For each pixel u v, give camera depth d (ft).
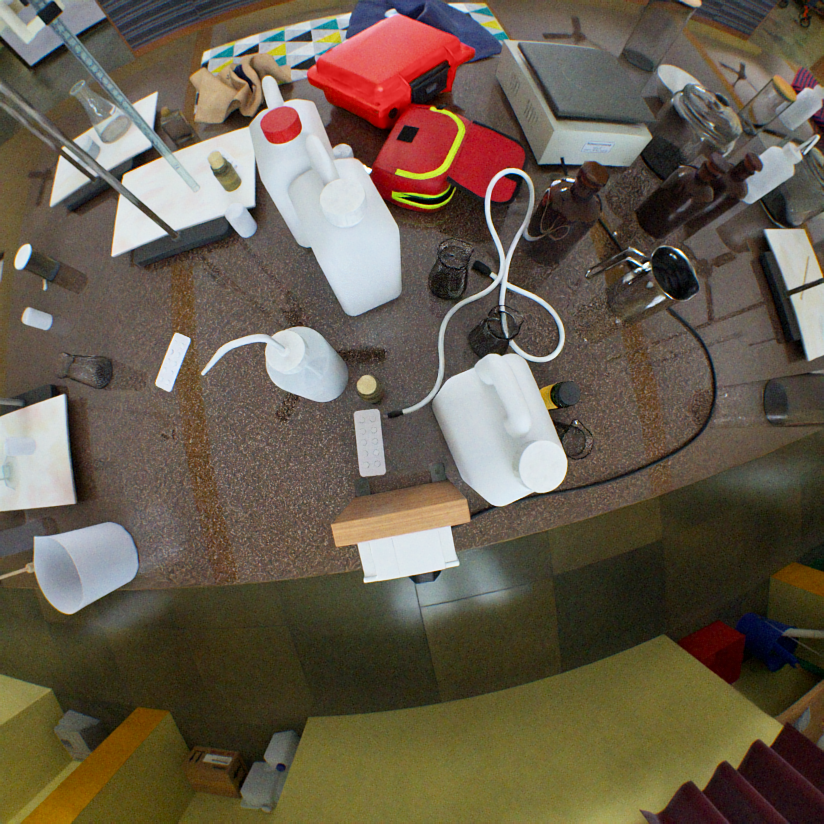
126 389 1.608
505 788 2.676
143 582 1.569
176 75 1.699
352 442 1.598
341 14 1.713
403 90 1.388
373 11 1.704
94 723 4.196
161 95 1.691
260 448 1.597
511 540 4.499
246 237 1.637
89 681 4.369
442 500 1.146
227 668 4.416
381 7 1.708
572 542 4.496
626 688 3.638
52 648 4.386
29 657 4.365
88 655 4.394
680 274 1.303
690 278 1.249
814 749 1.273
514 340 1.616
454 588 4.475
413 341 1.615
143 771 3.198
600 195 1.649
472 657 4.434
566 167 1.655
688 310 1.625
